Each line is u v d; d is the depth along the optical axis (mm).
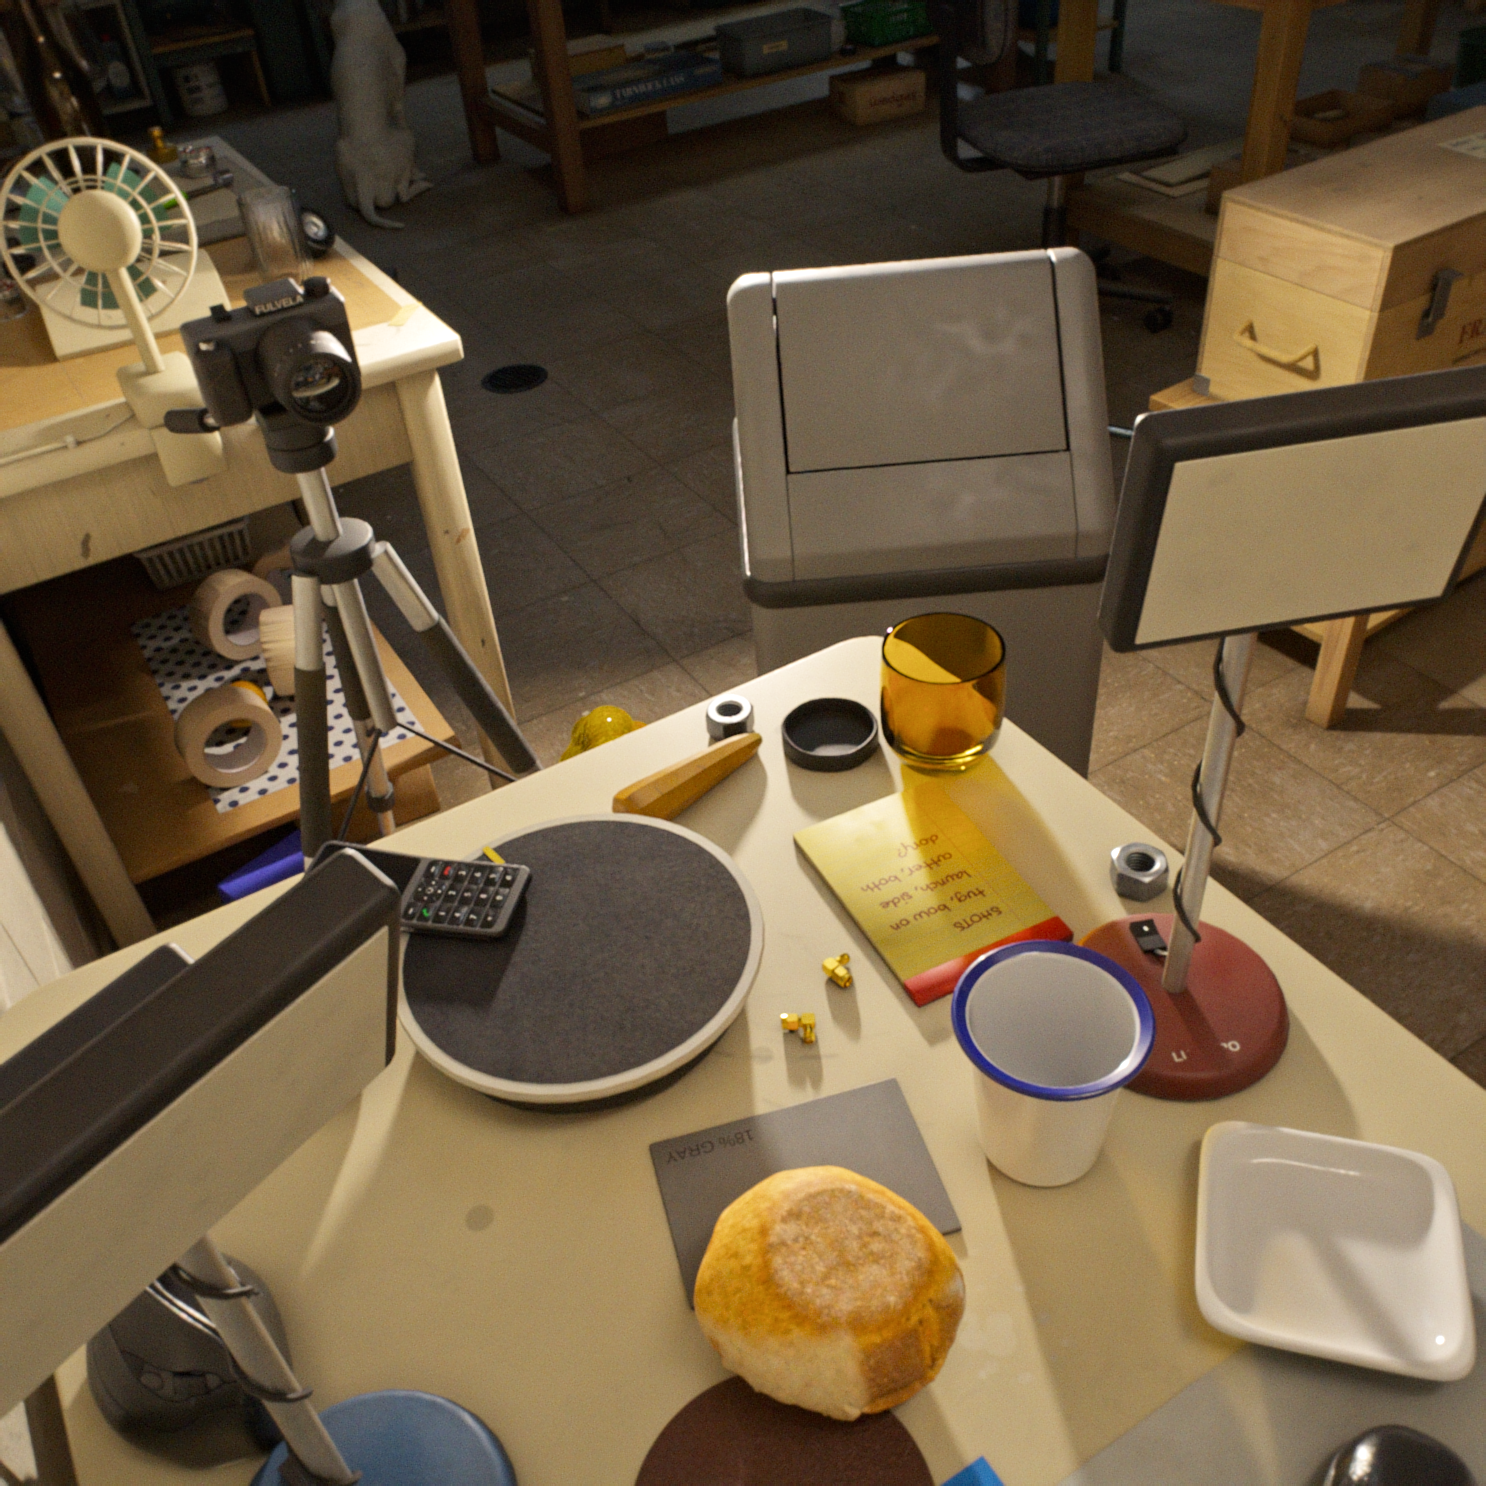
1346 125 3429
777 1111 692
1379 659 2146
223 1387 550
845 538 1278
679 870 773
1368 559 513
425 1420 571
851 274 1288
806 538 1279
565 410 3029
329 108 5134
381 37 4068
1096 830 834
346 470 1518
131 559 2233
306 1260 650
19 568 1389
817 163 4223
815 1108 692
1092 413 1277
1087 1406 573
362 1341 617
